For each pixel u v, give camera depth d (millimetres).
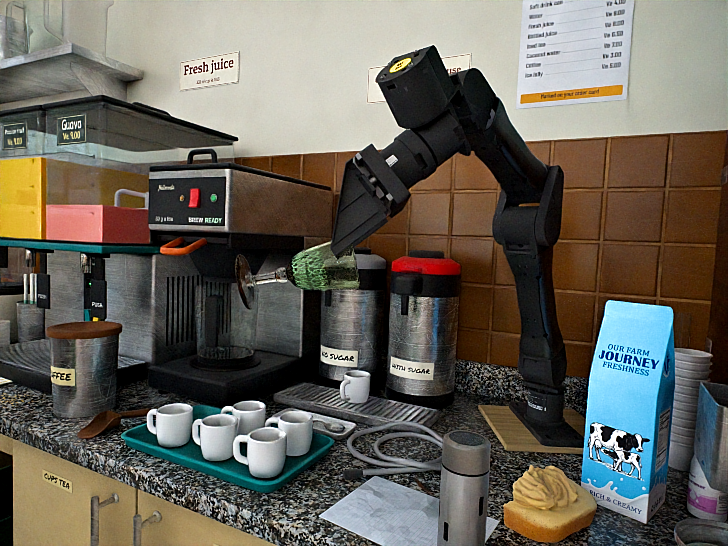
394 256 1162
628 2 922
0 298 1286
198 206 870
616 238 943
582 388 960
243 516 573
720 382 767
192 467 658
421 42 1117
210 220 862
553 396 828
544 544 529
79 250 972
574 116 975
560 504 549
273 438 679
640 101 921
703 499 588
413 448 763
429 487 642
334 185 1231
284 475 622
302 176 1275
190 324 1159
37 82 1631
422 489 636
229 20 1377
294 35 1277
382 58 1164
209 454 676
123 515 731
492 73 1046
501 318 1051
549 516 530
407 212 1142
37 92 1751
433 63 511
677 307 901
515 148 654
